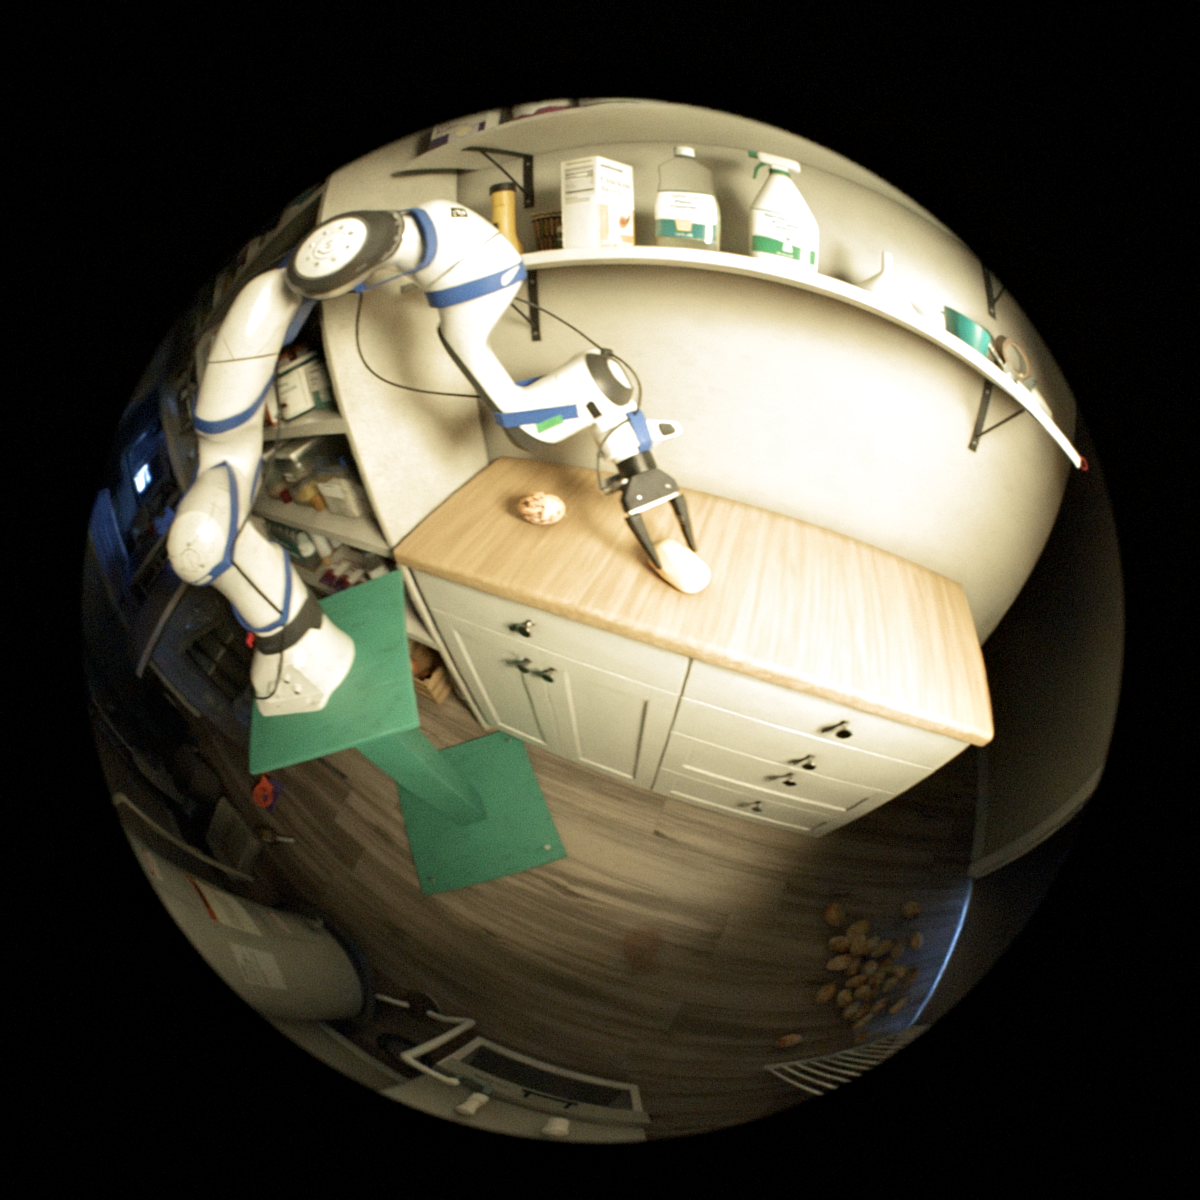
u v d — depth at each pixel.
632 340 0.636
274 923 0.559
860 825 1.131
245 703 1.253
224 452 0.274
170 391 0.780
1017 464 0.389
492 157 0.272
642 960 0.907
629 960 0.908
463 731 1.452
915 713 0.474
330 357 0.444
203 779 0.992
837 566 0.680
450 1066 0.351
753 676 0.570
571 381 0.445
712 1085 0.469
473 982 0.827
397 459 0.698
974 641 0.549
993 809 0.893
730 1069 0.526
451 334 0.349
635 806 1.266
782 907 0.981
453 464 0.867
